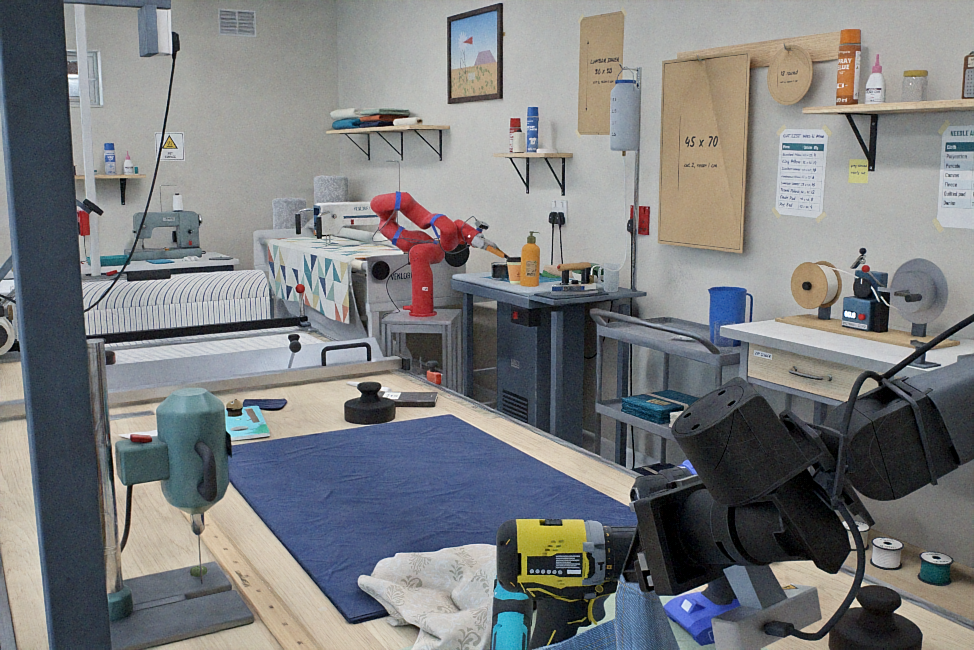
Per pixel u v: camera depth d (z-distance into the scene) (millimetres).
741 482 617
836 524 639
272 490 1534
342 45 6652
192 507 1110
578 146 4338
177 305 3089
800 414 3333
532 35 4581
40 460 472
